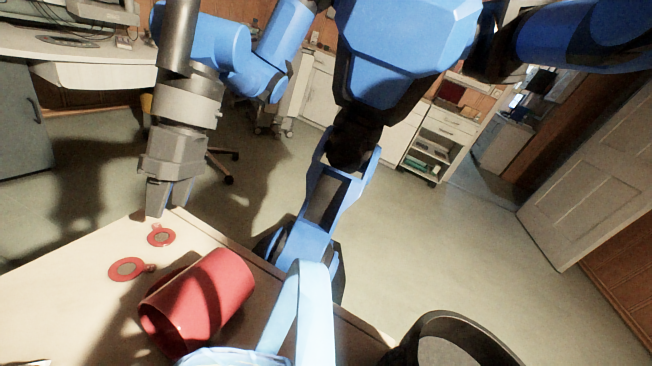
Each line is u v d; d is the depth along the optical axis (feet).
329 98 9.492
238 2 8.738
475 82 8.480
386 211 6.904
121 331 0.933
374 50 1.688
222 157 6.477
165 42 0.971
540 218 8.479
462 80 8.594
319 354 0.371
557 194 8.320
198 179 5.488
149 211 1.150
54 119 5.582
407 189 8.458
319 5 1.893
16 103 3.669
